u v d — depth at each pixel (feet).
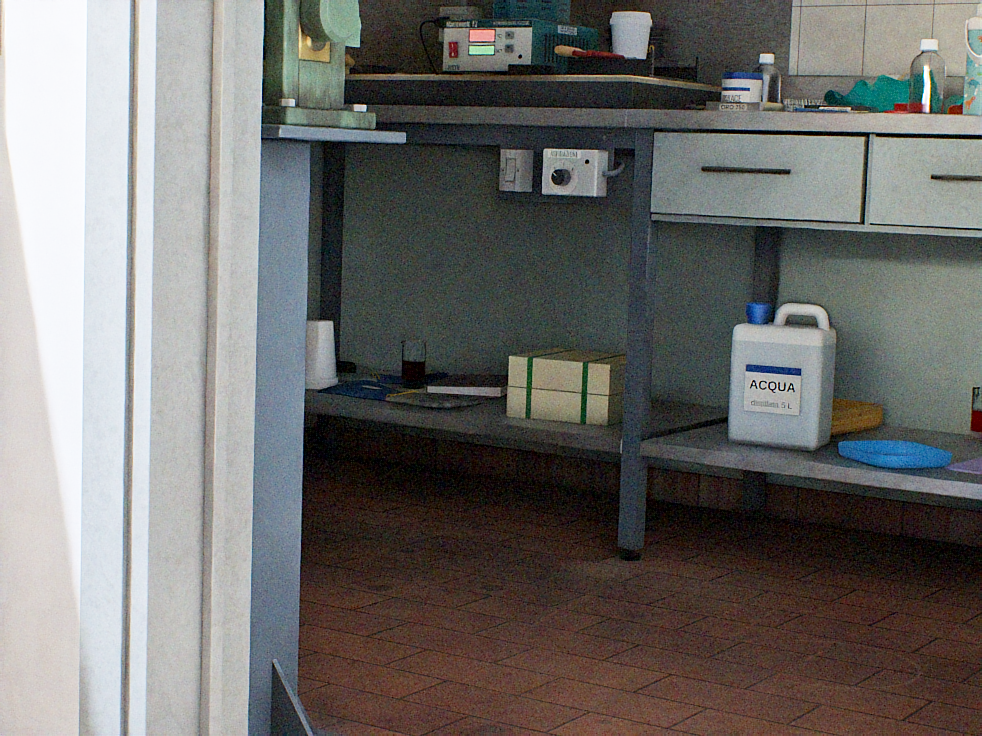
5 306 5.901
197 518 5.819
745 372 11.696
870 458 11.071
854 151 10.819
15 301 5.875
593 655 9.569
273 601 7.389
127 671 5.729
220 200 5.709
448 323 15.104
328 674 9.037
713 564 11.900
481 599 10.711
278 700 7.413
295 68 6.984
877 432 12.604
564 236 14.444
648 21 12.991
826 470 11.123
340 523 12.796
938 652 9.884
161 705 5.758
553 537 12.580
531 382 12.614
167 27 5.503
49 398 5.824
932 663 9.655
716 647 9.820
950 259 12.776
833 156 10.892
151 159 5.513
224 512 5.861
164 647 5.745
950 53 12.640
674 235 13.921
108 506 5.687
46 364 5.820
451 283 15.058
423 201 15.148
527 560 11.816
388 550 11.966
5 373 5.925
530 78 12.097
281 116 6.841
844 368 13.261
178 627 5.791
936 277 12.840
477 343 14.964
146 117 5.511
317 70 7.095
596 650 9.670
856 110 11.445
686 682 9.126
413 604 10.530
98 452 5.693
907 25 12.789
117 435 5.644
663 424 12.615
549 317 14.575
